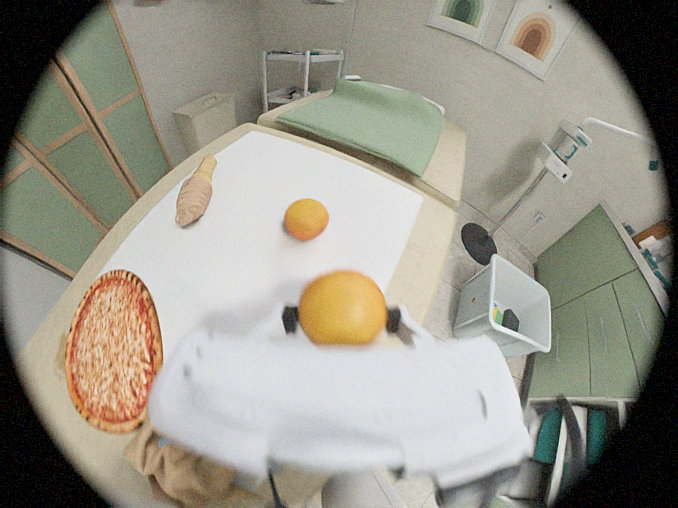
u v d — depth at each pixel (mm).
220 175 386
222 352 93
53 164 319
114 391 131
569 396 351
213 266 280
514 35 359
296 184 384
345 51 970
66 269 473
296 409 70
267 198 359
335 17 754
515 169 934
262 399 72
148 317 212
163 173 1080
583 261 614
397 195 397
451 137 641
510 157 908
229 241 305
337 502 111
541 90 473
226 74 1119
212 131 1089
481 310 756
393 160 441
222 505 91
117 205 780
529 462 329
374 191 395
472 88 760
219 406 66
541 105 531
